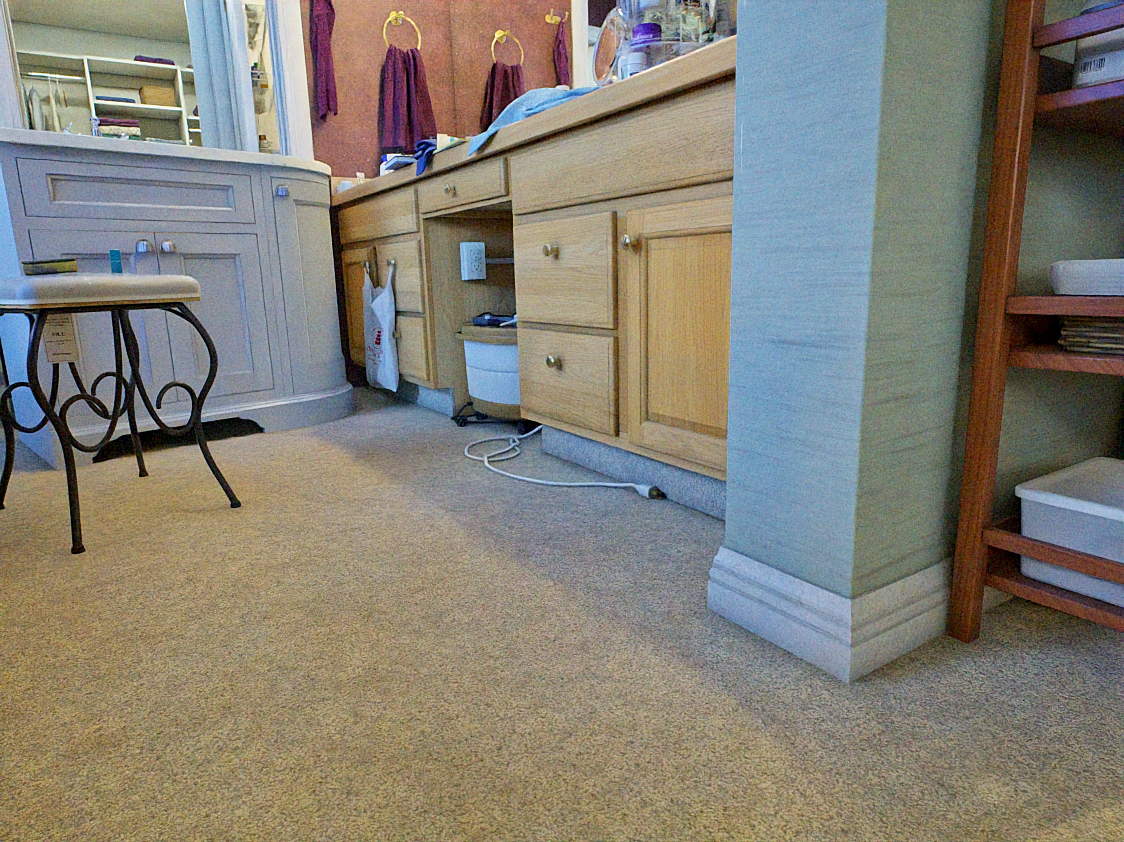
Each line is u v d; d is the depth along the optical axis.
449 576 1.129
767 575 0.907
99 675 0.870
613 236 1.399
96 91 5.634
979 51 0.777
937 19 0.728
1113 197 1.012
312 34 2.781
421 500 1.516
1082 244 0.983
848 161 0.740
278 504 1.515
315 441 2.095
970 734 0.718
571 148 1.463
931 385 0.832
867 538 0.811
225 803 0.651
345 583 1.113
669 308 1.275
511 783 0.666
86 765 0.707
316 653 0.907
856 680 0.816
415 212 2.239
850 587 0.810
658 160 1.246
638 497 1.496
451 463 1.808
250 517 1.437
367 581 1.118
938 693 0.787
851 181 0.740
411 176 2.164
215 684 0.844
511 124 1.624
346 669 0.868
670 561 1.164
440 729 0.748
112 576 1.164
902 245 0.758
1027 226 0.894
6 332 2.062
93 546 1.300
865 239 0.735
